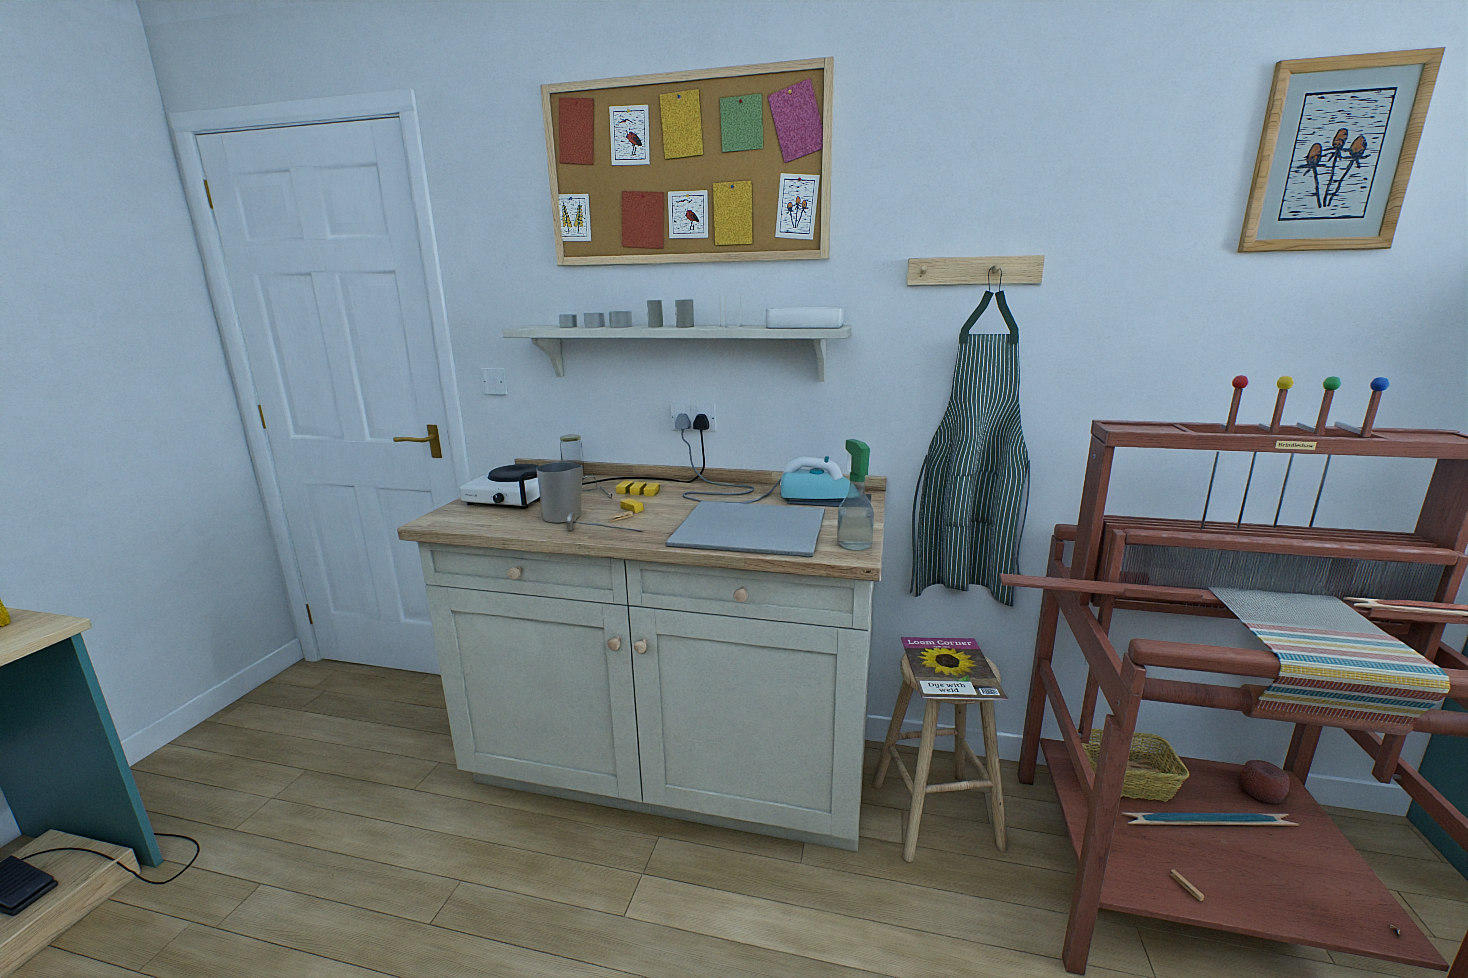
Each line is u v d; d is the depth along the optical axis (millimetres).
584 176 1855
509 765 1887
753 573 1513
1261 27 1425
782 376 1904
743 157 1741
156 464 2159
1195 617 1832
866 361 1835
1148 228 1584
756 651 1584
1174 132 1516
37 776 1746
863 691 1537
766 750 1665
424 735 2248
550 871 1714
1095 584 1435
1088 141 1561
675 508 1787
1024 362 1739
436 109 1910
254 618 2528
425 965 1480
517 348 2079
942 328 1762
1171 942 1505
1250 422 1656
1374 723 1158
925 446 1867
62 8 1855
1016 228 1651
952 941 1515
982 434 1791
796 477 1808
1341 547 1315
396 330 2172
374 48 1900
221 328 2330
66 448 1920
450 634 1790
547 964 1478
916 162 1659
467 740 1896
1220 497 1725
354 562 2520
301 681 2573
